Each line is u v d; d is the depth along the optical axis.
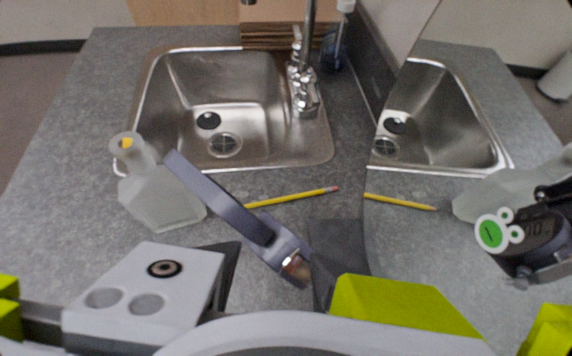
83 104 0.476
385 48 0.450
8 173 1.284
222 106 0.699
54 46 1.802
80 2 1.598
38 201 0.366
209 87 0.666
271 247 0.150
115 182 0.389
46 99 1.583
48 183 0.382
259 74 0.649
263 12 0.560
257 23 0.539
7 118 1.483
